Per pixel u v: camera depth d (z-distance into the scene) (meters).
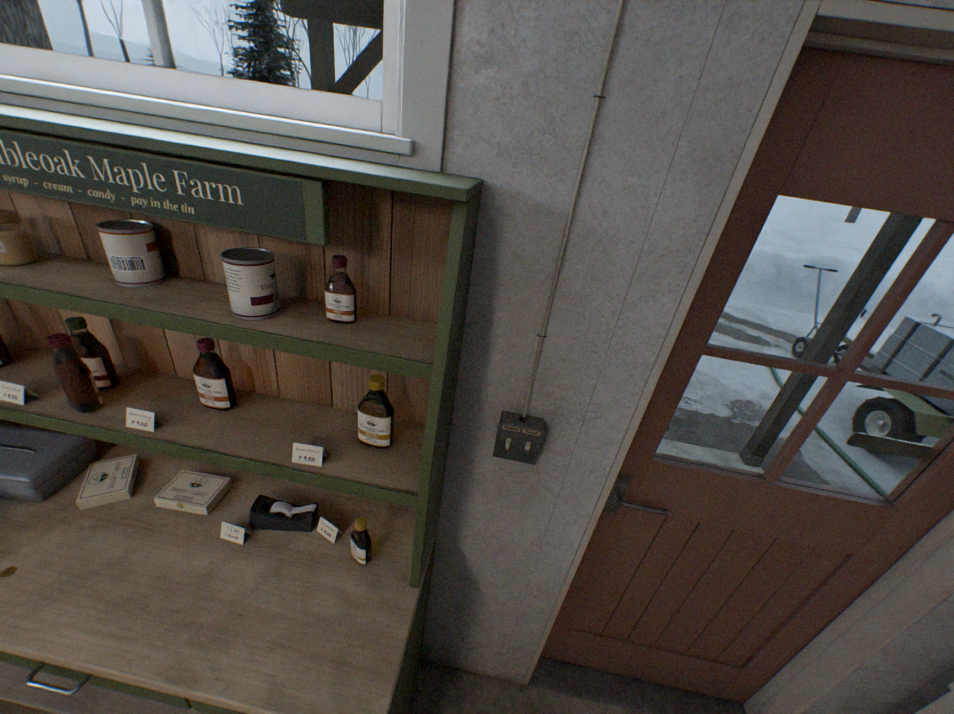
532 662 1.437
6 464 0.951
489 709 1.444
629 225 0.698
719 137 0.619
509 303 0.798
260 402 0.956
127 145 0.583
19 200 0.830
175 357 0.973
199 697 0.701
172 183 0.605
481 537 1.151
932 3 0.518
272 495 1.069
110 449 1.130
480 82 0.630
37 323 0.985
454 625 1.395
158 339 0.953
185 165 0.589
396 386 0.918
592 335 0.805
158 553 0.897
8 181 0.643
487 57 0.613
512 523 1.104
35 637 0.736
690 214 0.676
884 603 1.126
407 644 0.888
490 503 1.079
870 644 1.143
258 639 0.780
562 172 0.673
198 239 0.813
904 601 1.077
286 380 0.956
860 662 1.172
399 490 0.783
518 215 0.716
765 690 1.464
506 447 0.894
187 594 0.832
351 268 0.795
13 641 0.727
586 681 1.556
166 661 0.731
